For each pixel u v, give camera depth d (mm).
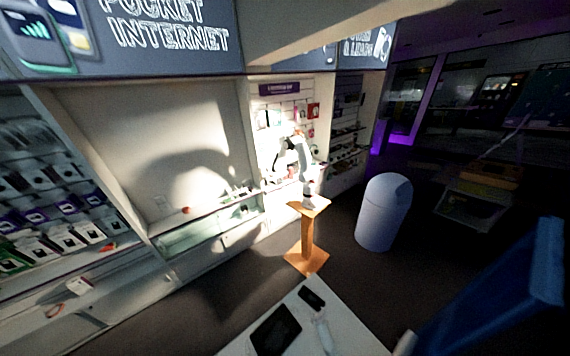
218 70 1212
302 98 2139
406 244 2131
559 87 4729
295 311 859
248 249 2277
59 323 1298
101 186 1091
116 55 910
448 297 1583
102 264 1474
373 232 1934
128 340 1507
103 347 1478
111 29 865
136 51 946
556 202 2545
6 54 728
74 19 792
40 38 762
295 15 761
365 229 2011
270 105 1918
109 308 1461
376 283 1749
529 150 4218
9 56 736
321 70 1732
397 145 5382
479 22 2716
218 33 1126
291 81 1949
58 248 1187
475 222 2154
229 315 1610
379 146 4584
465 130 6160
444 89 7002
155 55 996
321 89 2087
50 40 778
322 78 2019
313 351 723
